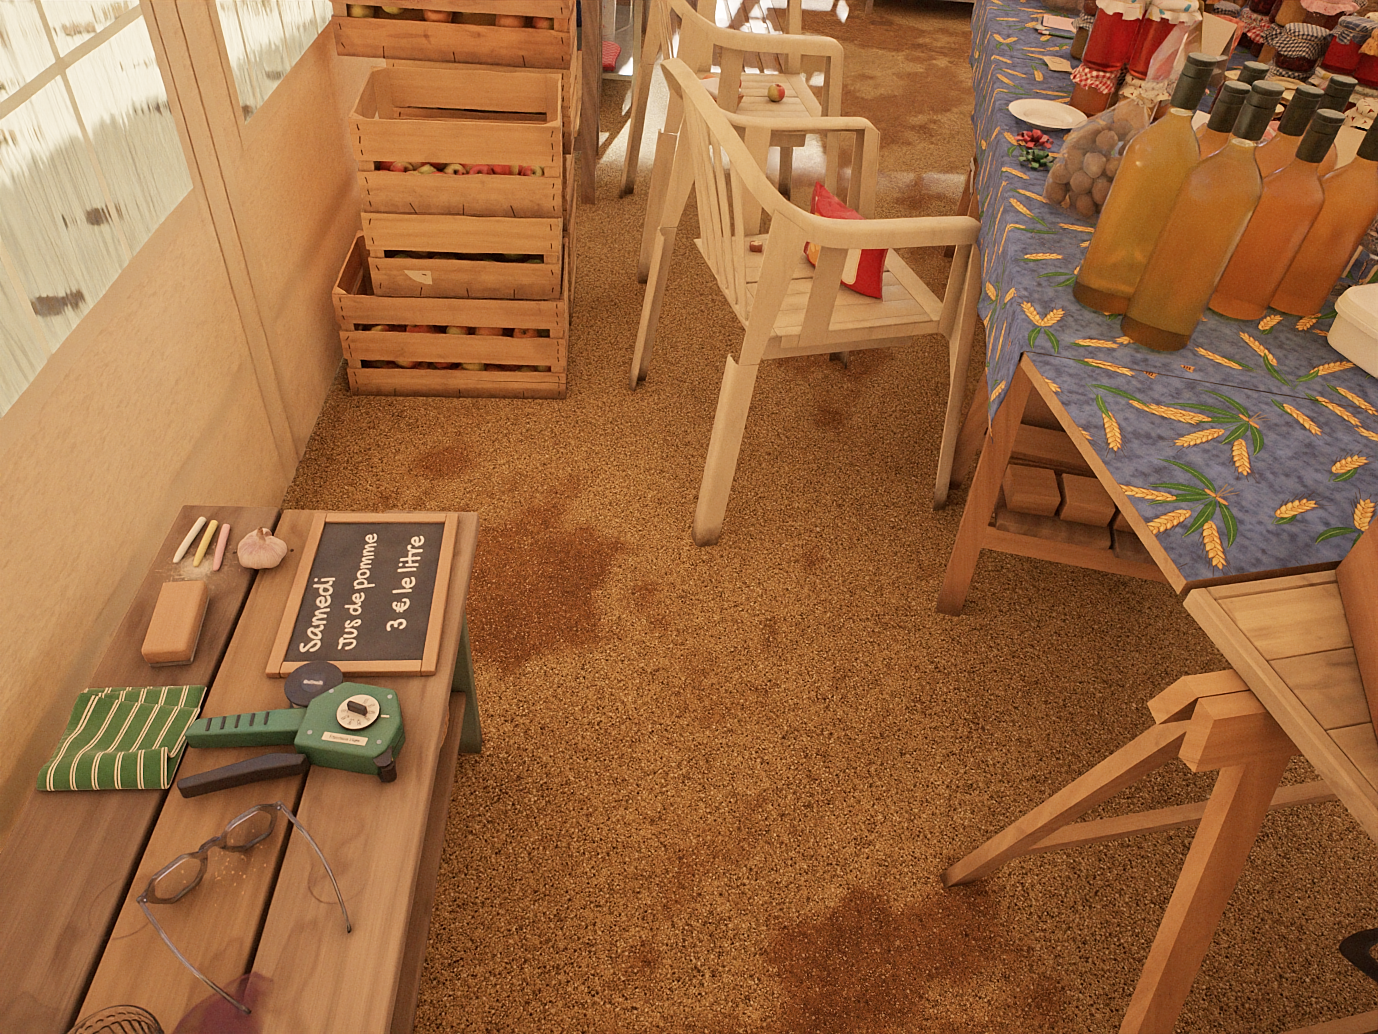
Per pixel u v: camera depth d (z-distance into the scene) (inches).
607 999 50.61
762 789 60.61
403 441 83.62
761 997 51.24
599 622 69.90
